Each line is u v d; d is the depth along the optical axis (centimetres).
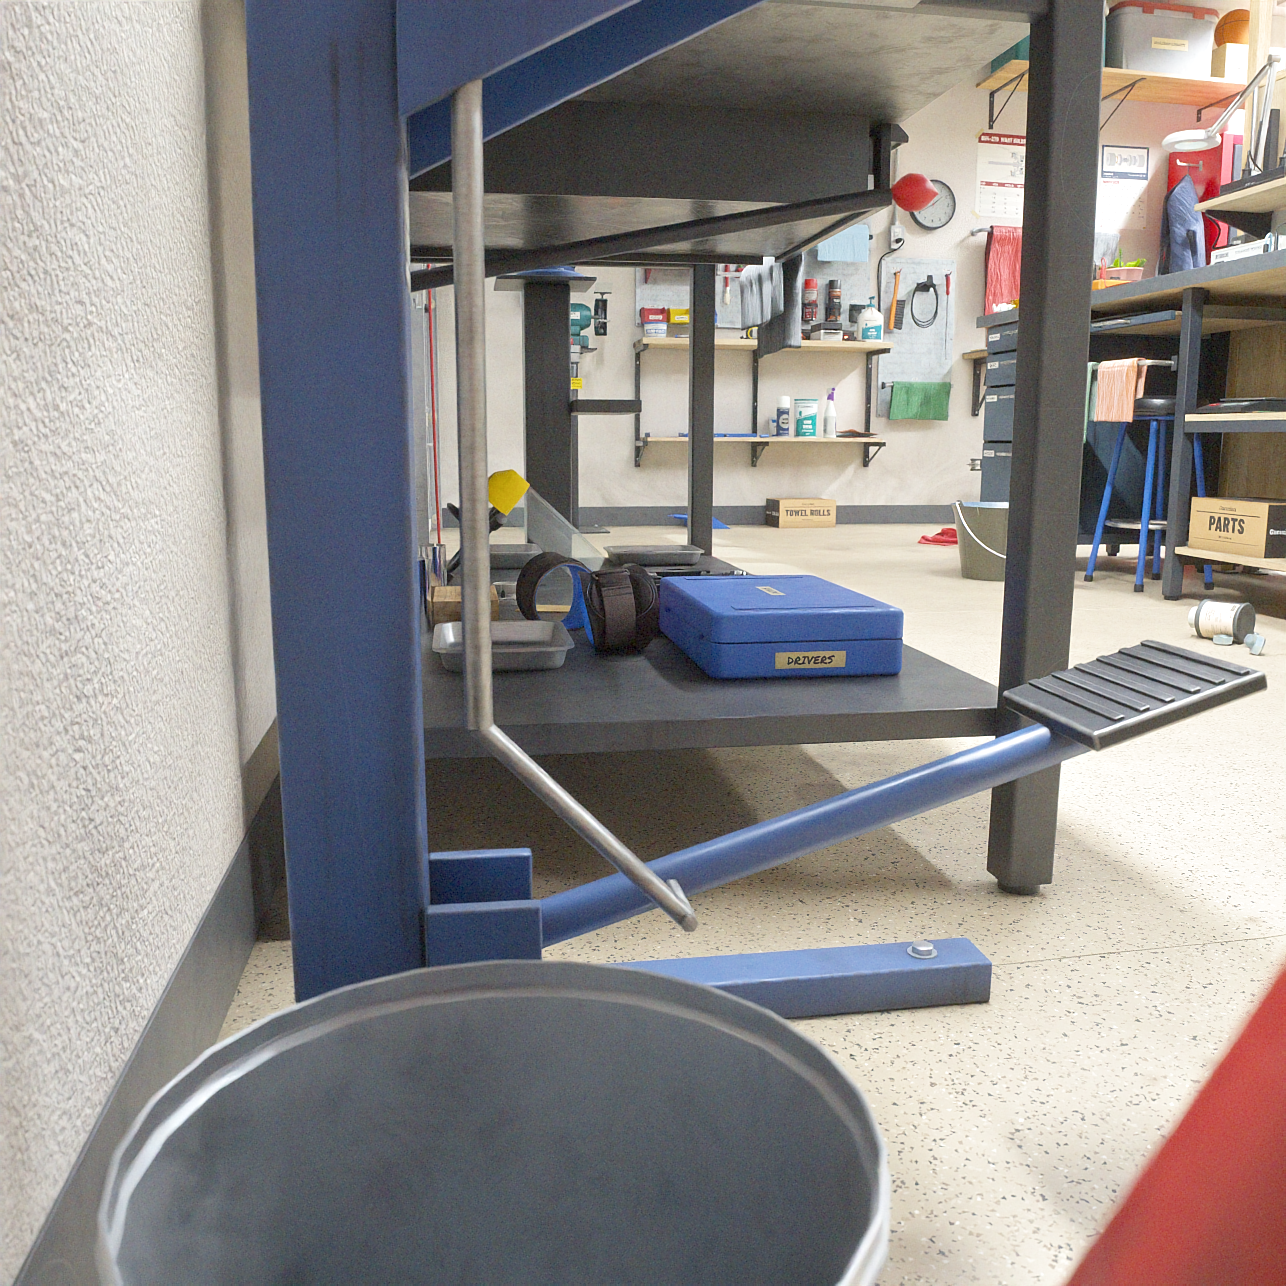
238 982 92.3
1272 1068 10.1
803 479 596.8
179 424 78.9
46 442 52.8
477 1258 40.5
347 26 51.1
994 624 275.9
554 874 116.8
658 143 143.5
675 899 58.7
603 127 142.1
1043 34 97.9
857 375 591.3
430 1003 38.9
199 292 85.7
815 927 104.0
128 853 64.2
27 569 50.1
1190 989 91.4
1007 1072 79.6
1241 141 552.2
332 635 56.0
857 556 436.1
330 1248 37.5
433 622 156.9
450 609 156.8
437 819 133.5
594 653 140.0
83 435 58.2
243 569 101.6
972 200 584.1
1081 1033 84.8
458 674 127.4
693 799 141.3
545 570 153.1
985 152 580.5
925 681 124.1
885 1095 76.9
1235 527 294.1
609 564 239.3
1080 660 230.7
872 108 143.4
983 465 425.0
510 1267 40.8
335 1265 37.7
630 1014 39.1
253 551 106.8
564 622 159.1
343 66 51.4
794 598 134.0
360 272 53.2
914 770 66.3
